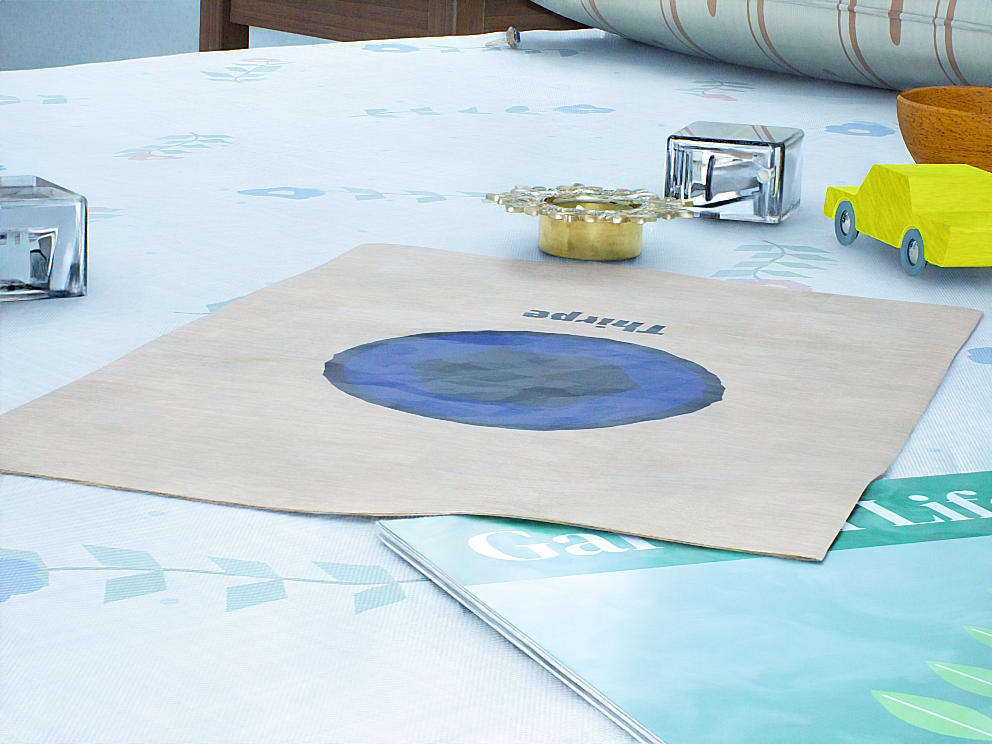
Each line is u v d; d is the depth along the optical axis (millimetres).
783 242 1077
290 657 549
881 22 1552
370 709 518
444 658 551
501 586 584
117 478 672
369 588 596
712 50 1692
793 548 619
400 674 536
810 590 593
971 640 564
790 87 1635
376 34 2114
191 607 578
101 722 507
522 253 1016
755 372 826
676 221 1112
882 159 1343
